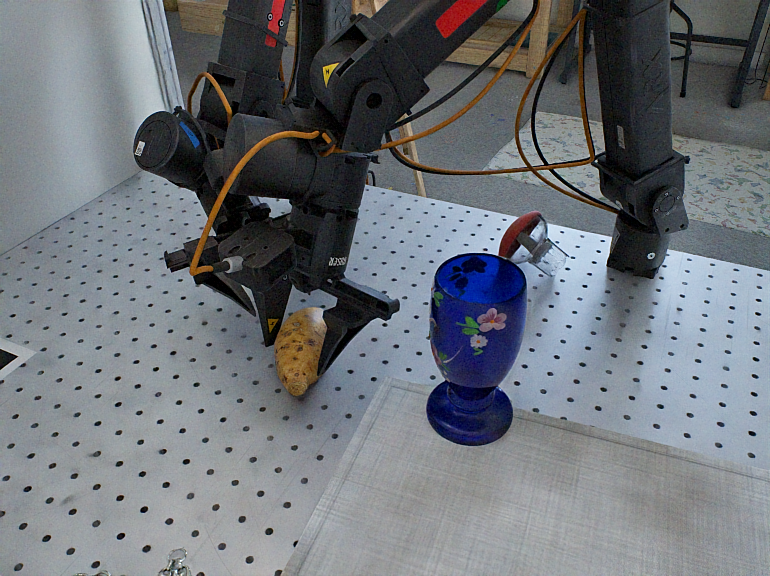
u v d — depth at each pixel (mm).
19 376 643
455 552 483
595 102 3360
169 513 516
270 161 498
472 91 3517
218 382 631
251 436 577
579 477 533
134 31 916
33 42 784
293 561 480
